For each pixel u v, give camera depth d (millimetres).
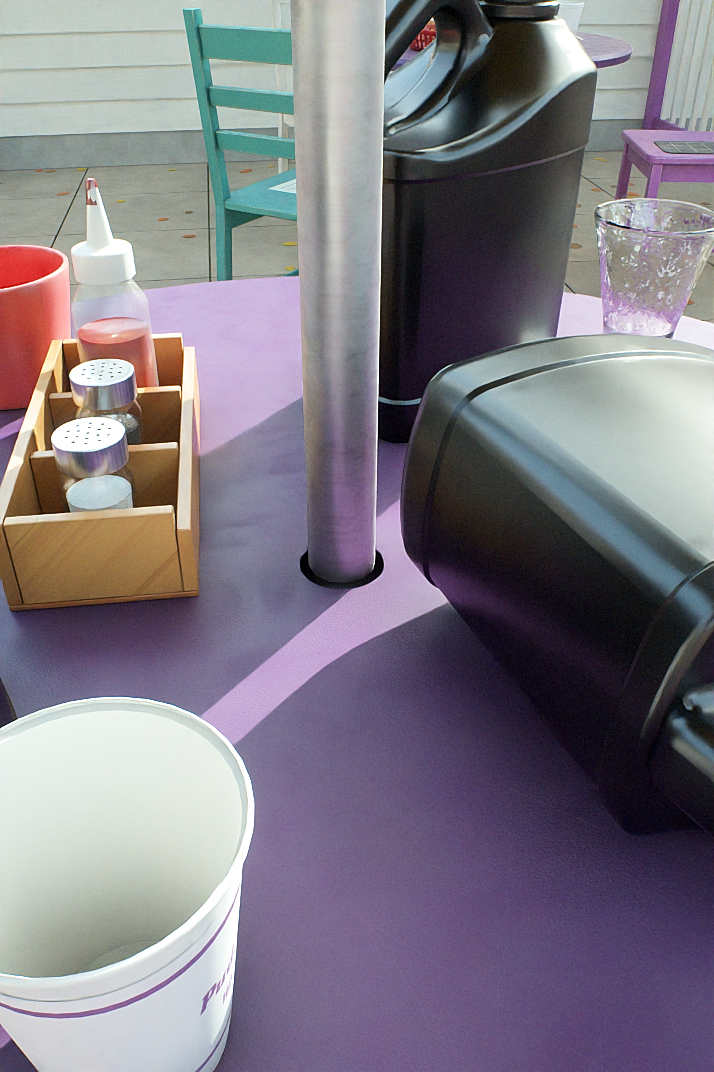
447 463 399
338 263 394
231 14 4260
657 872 345
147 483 530
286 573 502
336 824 364
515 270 600
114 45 4270
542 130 554
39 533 450
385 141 528
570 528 326
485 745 398
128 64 4318
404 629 463
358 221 386
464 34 553
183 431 547
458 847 355
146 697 423
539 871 345
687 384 391
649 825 322
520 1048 291
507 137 536
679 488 317
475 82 558
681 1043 292
